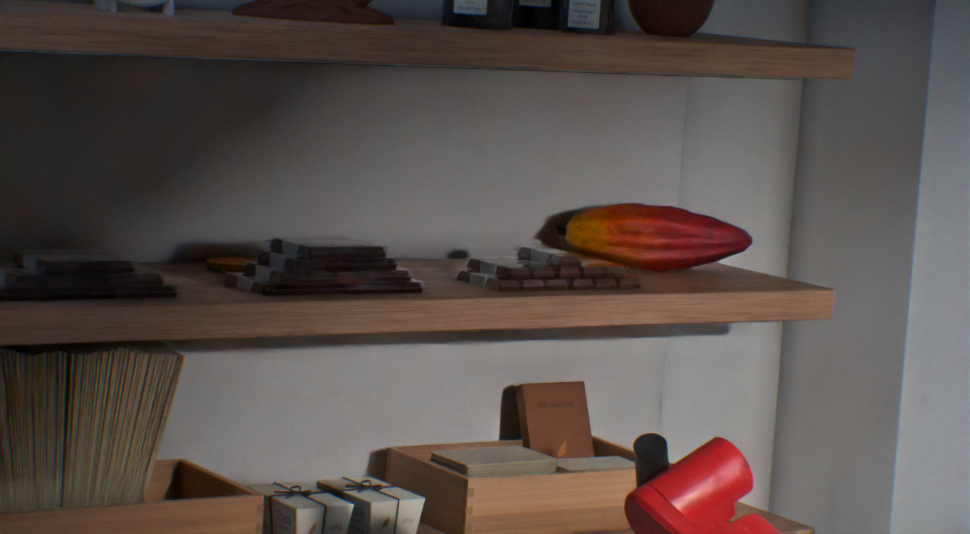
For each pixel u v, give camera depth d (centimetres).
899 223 350.7
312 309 289.7
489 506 315.5
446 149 334.2
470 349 340.6
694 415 365.3
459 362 340.0
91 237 308.8
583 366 351.0
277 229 322.4
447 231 336.1
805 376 367.7
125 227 311.0
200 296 287.4
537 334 346.1
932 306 351.7
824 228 363.8
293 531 302.0
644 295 314.8
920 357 351.8
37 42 267.5
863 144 356.7
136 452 291.8
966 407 357.8
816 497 366.0
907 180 349.3
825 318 331.2
